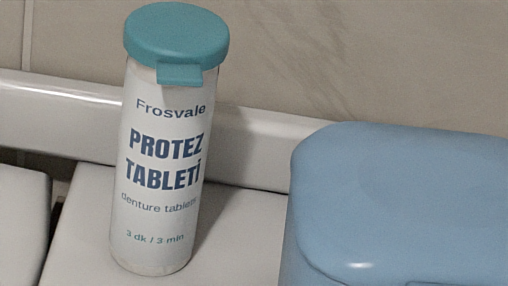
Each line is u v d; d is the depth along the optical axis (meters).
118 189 0.521
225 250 0.556
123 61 0.579
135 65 0.488
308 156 0.491
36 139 0.583
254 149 0.577
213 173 0.585
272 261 0.554
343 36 0.564
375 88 0.577
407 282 0.451
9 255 0.534
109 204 0.569
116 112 0.572
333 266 0.452
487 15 0.553
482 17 0.553
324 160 0.488
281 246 0.563
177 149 0.501
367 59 0.569
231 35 0.568
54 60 0.582
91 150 0.584
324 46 0.567
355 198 0.470
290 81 0.578
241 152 0.578
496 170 0.495
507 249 0.460
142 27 0.485
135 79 0.490
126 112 0.501
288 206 0.504
